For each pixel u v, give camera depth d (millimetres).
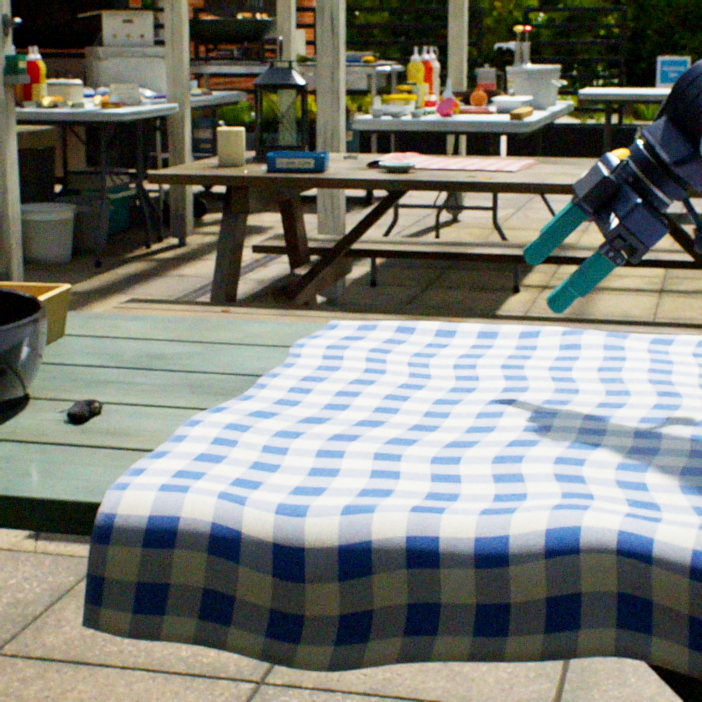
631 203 1326
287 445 1250
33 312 1460
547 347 1634
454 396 1419
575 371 1524
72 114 6741
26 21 10275
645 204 1324
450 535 1029
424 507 1067
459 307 5928
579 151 10850
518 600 1012
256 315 3410
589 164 3938
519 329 1700
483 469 1182
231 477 1160
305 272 4225
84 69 9483
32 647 2645
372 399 1407
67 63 9502
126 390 1446
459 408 1374
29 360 1356
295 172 3701
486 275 6713
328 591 1040
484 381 1480
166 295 6194
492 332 1699
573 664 2575
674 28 21620
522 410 1367
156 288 6363
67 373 1518
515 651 1019
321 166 3687
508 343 1659
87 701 2432
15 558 3093
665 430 1298
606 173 1349
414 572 1025
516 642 1018
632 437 1276
